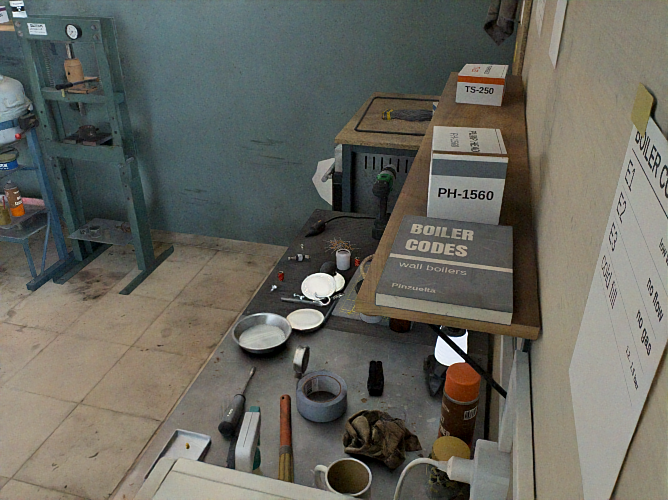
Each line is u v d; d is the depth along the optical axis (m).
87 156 3.075
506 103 1.413
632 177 0.331
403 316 0.659
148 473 1.084
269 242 3.544
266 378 1.334
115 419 2.400
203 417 1.228
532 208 0.912
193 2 2.957
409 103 2.427
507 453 0.785
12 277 3.379
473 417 1.065
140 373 2.648
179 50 3.102
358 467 1.014
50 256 3.595
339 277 1.682
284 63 2.983
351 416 1.171
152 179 3.551
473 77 1.381
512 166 1.039
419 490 1.067
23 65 3.406
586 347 0.392
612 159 0.400
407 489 1.069
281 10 2.859
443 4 2.653
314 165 3.215
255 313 1.559
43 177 3.208
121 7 3.073
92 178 3.671
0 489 2.101
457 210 0.810
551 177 0.724
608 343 0.336
